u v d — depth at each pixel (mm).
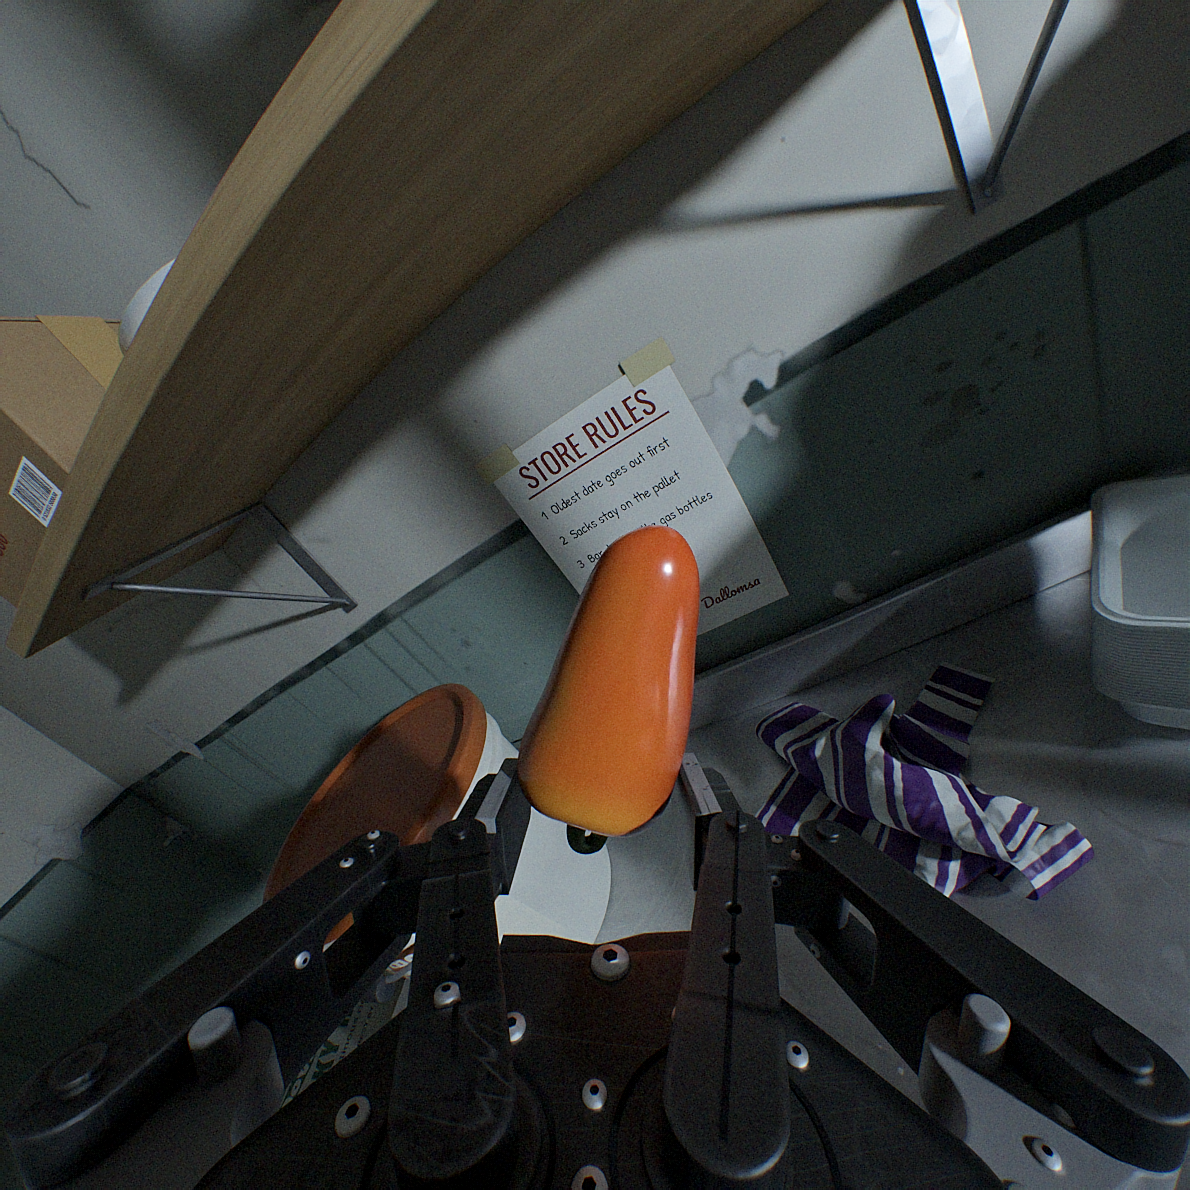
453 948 53
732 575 466
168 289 154
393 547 495
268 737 759
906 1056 54
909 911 59
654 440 400
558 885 375
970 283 298
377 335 307
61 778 934
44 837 863
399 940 80
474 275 325
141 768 941
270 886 333
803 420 375
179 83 274
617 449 408
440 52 121
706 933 54
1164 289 275
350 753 476
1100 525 275
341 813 383
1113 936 204
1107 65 217
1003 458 366
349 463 444
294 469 454
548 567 487
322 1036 60
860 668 473
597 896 412
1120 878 220
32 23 254
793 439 385
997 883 258
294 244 161
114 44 261
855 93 248
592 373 375
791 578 462
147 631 641
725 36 203
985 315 308
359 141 135
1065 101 231
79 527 229
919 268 299
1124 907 209
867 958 69
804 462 395
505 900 332
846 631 450
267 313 190
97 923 872
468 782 325
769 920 55
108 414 187
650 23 163
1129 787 248
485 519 464
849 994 66
